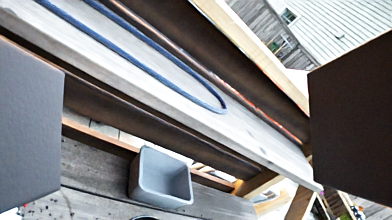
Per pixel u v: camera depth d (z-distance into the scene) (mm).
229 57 431
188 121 316
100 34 253
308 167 621
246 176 757
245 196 768
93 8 295
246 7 5287
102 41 255
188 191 507
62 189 362
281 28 5827
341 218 3517
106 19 303
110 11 327
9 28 189
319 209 4086
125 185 463
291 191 1397
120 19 316
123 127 501
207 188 657
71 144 428
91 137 503
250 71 463
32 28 194
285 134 637
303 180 523
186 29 378
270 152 459
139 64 282
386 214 3303
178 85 339
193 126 325
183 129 542
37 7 211
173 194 531
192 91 364
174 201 469
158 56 352
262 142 461
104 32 278
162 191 520
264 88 502
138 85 262
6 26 187
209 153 629
